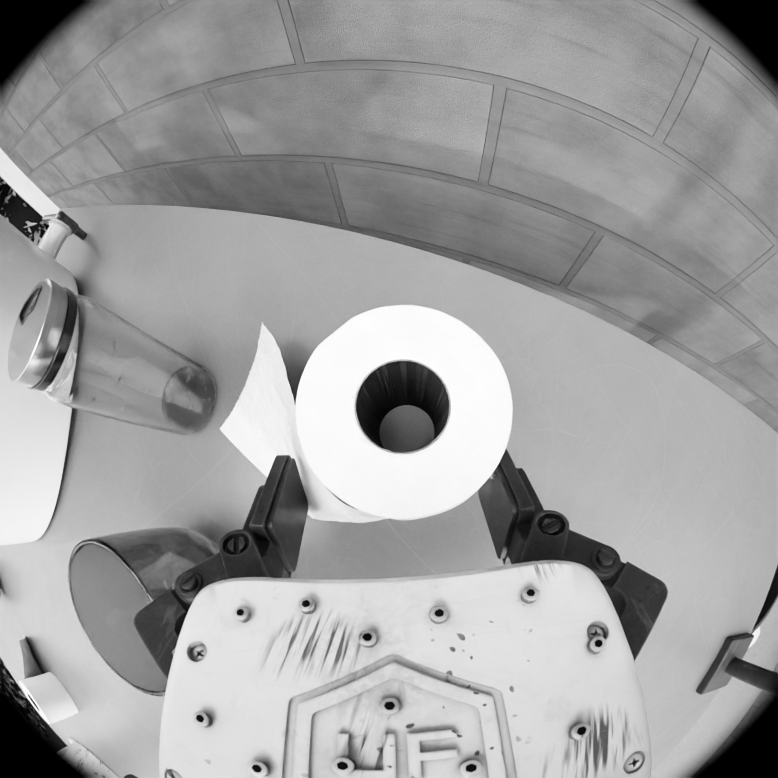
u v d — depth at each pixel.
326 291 0.198
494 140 0.242
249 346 0.193
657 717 0.096
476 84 0.188
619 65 0.108
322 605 0.058
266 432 0.175
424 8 0.123
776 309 0.190
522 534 0.093
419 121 0.248
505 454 0.117
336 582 0.064
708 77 0.059
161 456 0.180
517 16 0.107
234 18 0.132
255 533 0.095
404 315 0.110
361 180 0.357
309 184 0.387
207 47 0.164
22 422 0.130
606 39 0.091
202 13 0.114
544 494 0.161
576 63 0.128
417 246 0.457
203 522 0.169
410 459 0.099
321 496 0.114
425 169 0.310
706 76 0.060
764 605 0.398
